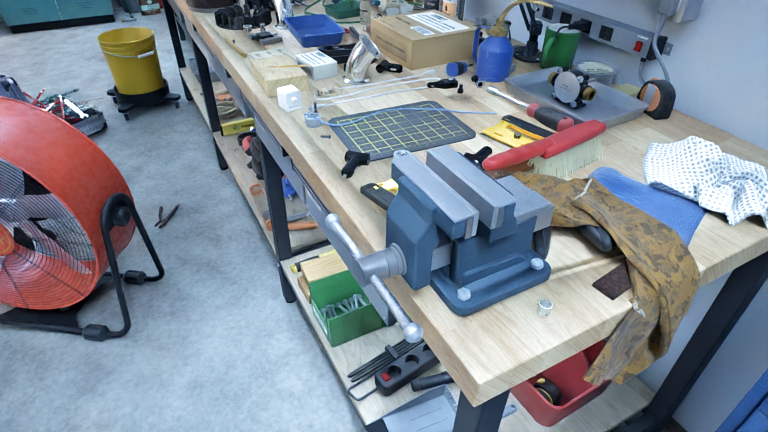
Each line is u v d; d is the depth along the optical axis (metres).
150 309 1.718
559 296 0.575
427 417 1.170
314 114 0.918
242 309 1.726
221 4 1.522
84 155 1.390
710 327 0.999
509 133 0.887
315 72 1.083
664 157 0.815
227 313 1.710
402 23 1.212
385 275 0.529
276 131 0.949
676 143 0.840
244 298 1.768
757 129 0.895
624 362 0.645
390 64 1.130
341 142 0.867
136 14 4.701
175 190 2.312
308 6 1.583
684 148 0.787
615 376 0.685
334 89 1.036
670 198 0.729
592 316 0.551
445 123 0.925
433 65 1.175
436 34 1.144
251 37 1.304
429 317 0.547
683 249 0.613
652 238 0.630
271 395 1.457
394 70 1.128
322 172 0.786
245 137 2.132
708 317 0.996
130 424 1.376
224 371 1.521
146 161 2.519
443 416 1.173
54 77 3.409
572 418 1.177
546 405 1.092
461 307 0.541
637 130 0.922
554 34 1.103
